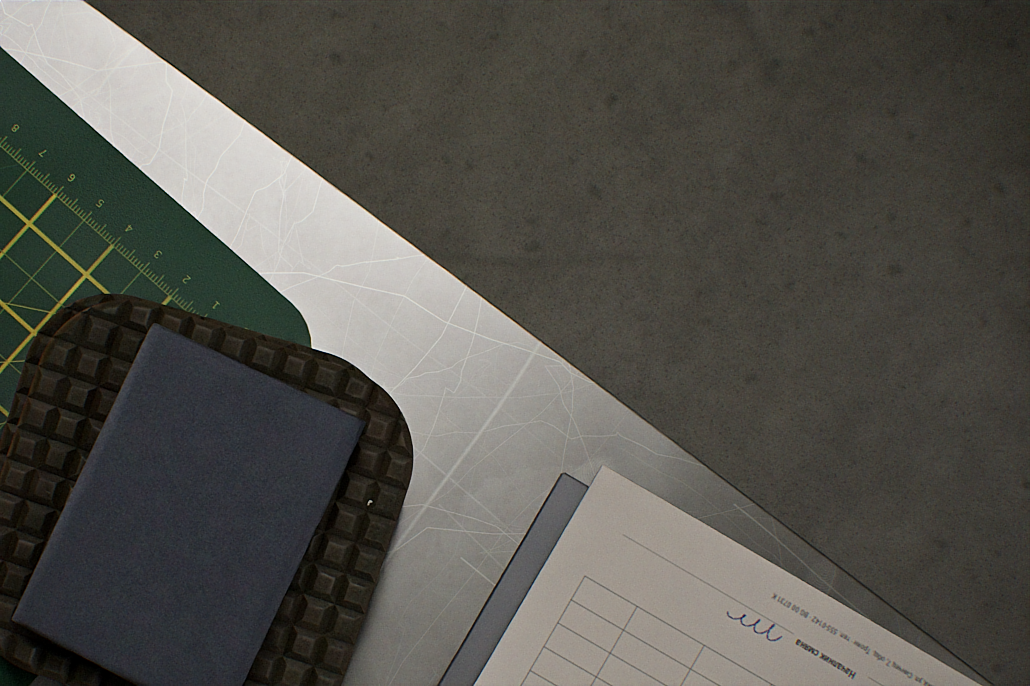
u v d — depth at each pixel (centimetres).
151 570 82.4
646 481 89.3
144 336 85.0
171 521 82.5
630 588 88.6
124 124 90.3
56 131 90.0
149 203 89.8
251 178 90.1
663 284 180.6
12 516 84.4
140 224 89.8
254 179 90.1
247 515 82.5
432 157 181.3
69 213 89.8
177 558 82.4
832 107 181.6
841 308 180.5
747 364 180.2
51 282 89.6
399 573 89.0
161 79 90.4
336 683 84.4
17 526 84.5
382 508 84.7
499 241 180.8
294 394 82.8
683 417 179.9
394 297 89.8
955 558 179.1
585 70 181.8
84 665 84.1
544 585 88.6
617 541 88.7
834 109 181.6
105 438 82.6
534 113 181.6
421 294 89.8
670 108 181.6
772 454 179.7
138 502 82.5
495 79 181.7
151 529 82.4
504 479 89.3
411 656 88.8
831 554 179.1
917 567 179.0
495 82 181.7
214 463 82.6
